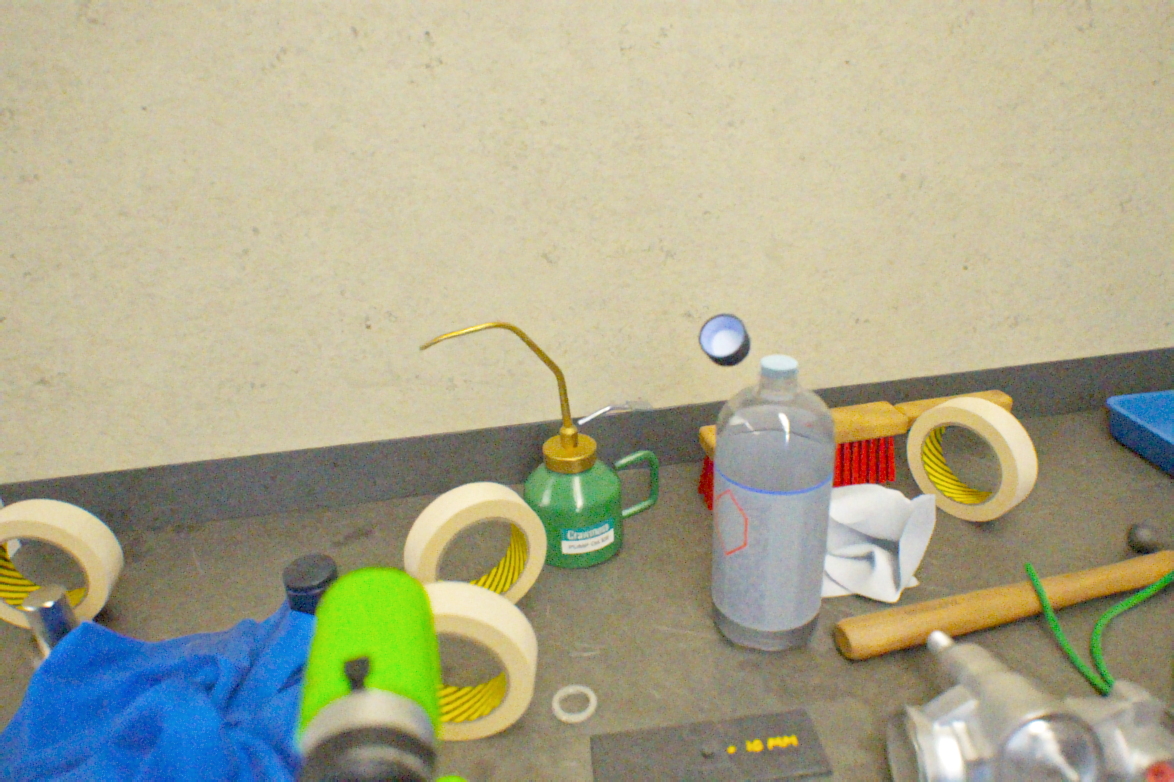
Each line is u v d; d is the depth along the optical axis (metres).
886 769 0.496
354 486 0.810
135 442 0.763
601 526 0.690
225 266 0.710
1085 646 0.581
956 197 0.792
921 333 0.849
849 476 0.791
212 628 0.652
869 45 0.718
